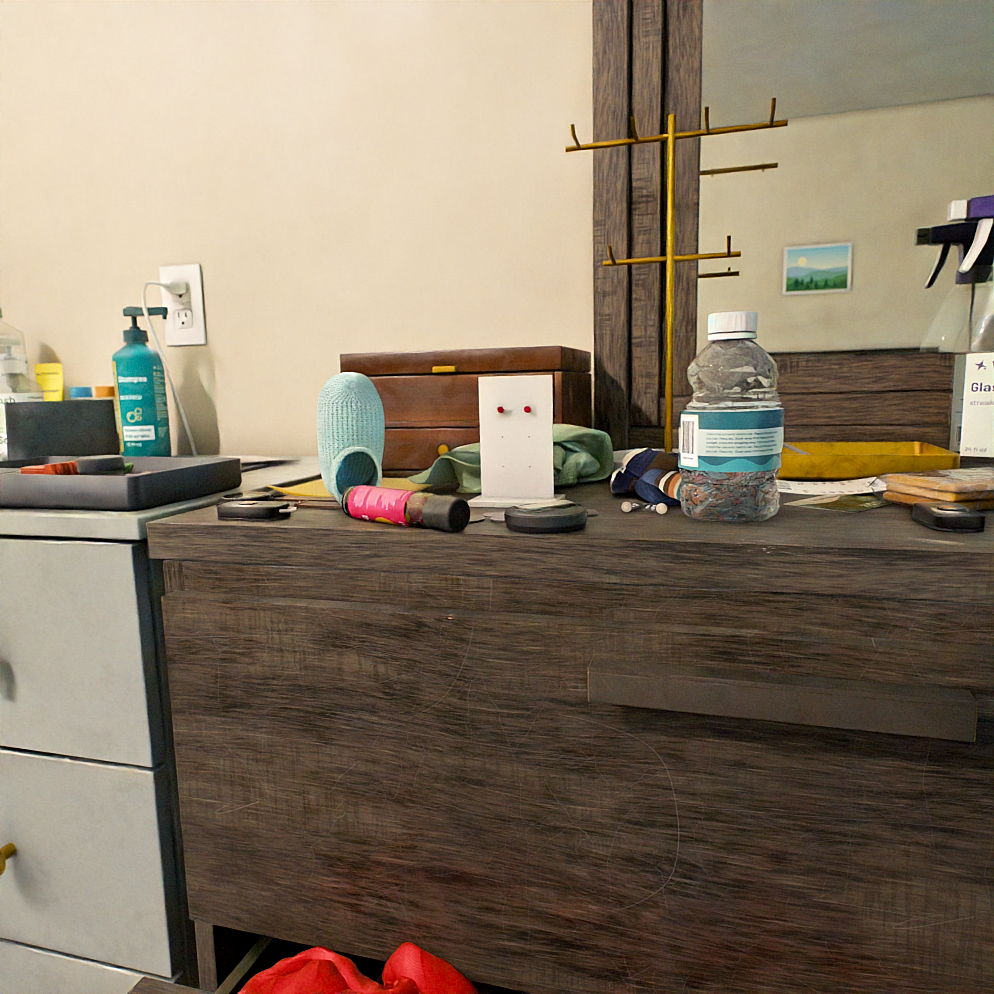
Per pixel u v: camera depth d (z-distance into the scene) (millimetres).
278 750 544
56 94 1135
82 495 631
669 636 448
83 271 1169
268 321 1089
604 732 469
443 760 505
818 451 818
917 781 420
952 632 418
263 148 1051
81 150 1137
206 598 544
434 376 775
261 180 1059
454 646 491
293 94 1027
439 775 508
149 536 574
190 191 1094
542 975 508
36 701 662
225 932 623
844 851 437
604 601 473
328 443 624
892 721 404
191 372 1140
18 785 683
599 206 857
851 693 408
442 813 512
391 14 972
